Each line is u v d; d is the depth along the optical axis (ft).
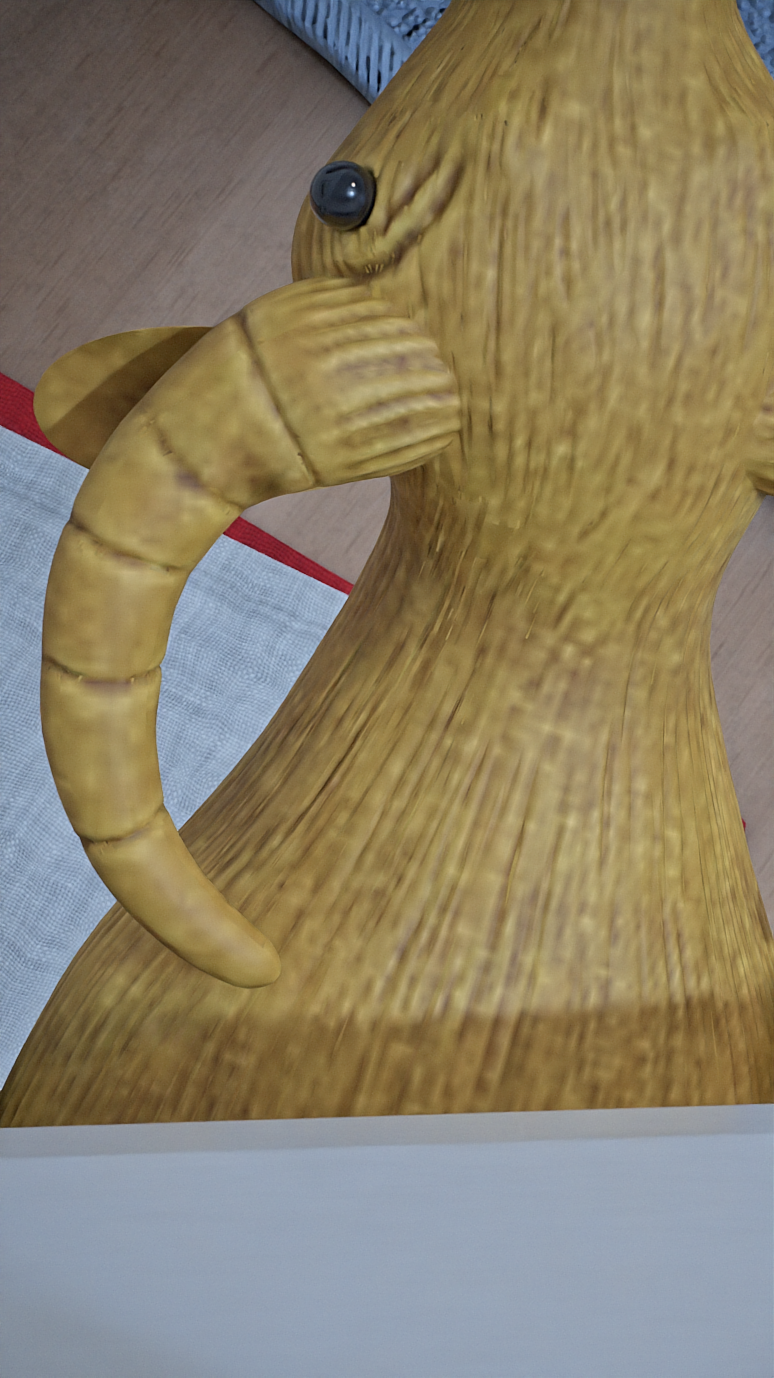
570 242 0.361
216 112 1.633
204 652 1.520
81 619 0.370
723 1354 0.249
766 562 1.550
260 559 1.540
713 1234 0.274
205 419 0.365
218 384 0.365
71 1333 0.254
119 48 1.646
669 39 0.367
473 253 0.362
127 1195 0.284
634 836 0.407
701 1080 0.417
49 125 1.630
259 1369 0.247
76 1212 0.280
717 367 0.371
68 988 0.426
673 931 0.412
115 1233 0.275
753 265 0.369
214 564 1.539
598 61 0.363
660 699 0.407
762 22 1.637
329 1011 0.400
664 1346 0.251
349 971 0.401
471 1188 0.285
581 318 0.363
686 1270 0.266
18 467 1.556
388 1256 0.269
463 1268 0.267
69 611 0.370
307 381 0.363
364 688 0.408
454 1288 0.263
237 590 1.534
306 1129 0.305
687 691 0.413
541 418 0.370
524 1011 0.402
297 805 0.410
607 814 0.404
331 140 1.628
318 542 1.552
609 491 0.377
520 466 0.375
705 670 0.419
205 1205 0.281
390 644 0.406
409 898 0.401
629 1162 0.291
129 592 0.369
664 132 0.364
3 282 1.599
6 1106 0.429
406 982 0.400
